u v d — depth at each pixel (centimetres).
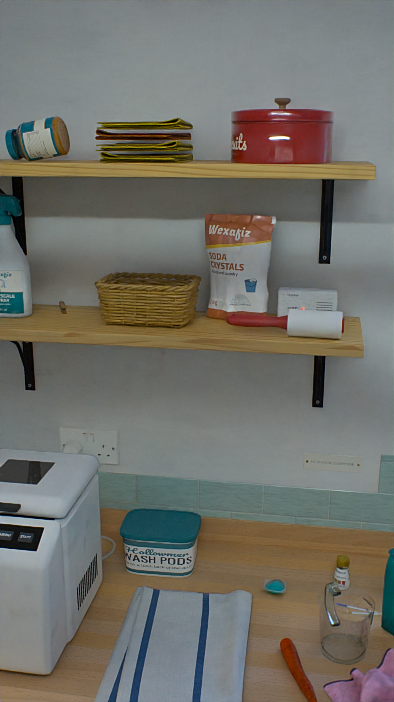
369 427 163.6
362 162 141.1
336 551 171.8
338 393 162.6
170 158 134.7
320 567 165.7
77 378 172.4
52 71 154.2
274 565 166.5
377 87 144.4
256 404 166.6
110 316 148.0
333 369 161.4
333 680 130.8
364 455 165.5
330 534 170.9
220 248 149.5
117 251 162.4
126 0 147.9
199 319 154.5
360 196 150.6
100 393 172.4
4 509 132.5
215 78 149.1
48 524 131.3
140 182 157.4
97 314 158.8
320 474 168.6
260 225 147.8
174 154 147.9
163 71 150.5
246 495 172.7
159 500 176.9
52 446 178.4
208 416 169.4
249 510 173.6
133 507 178.6
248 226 148.3
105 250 162.8
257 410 166.9
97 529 152.8
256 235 147.9
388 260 153.1
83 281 165.7
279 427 167.2
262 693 127.8
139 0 147.5
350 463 166.2
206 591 156.9
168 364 167.6
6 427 179.1
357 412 163.1
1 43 154.4
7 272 152.2
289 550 172.6
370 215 151.3
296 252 155.9
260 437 168.6
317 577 161.9
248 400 166.7
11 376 175.1
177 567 160.8
